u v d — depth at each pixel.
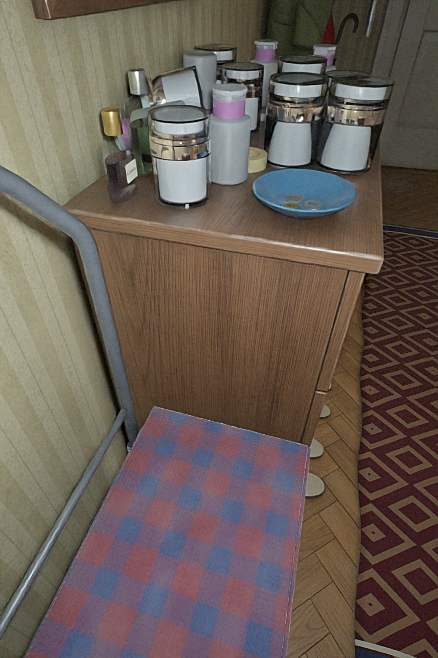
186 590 0.373
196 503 0.433
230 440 0.492
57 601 0.366
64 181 0.522
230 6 1.029
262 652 0.341
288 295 0.498
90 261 0.335
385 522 1.019
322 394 0.606
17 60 0.415
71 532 0.742
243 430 0.503
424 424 1.244
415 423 1.246
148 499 0.436
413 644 0.839
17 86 0.420
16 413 0.521
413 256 1.984
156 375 0.693
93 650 0.341
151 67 0.689
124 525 0.416
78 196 0.521
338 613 0.882
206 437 0.495
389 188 2.618
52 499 0.652
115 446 0.862
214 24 0.943
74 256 0.576
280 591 0.374
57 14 0.431
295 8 1.337
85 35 0.509
